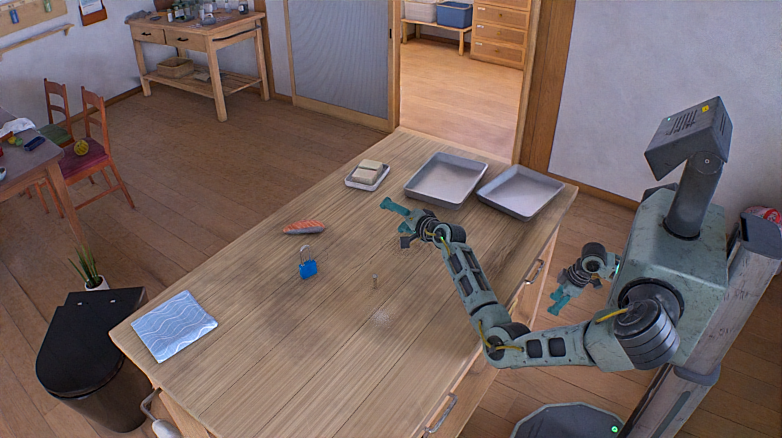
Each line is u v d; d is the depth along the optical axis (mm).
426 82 4832
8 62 3473
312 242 1429
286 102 4433
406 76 4972
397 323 1178
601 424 1548
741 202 2582
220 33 3760
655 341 729
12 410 1751
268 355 1092
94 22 4027
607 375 2018
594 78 2782
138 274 2535
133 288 1846
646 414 1087
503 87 4755
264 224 1499
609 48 2636
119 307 1712
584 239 2802
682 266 786
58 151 2164
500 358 1001
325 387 1025
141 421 1772
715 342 885
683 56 2404
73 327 1613
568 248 2737
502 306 1088
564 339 879
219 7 4316
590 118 2927
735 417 1770
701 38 2293
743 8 2077
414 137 1972
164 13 4204
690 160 789
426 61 5379
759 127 2320
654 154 757
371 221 1513
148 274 2538
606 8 2525
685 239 845
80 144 2637
